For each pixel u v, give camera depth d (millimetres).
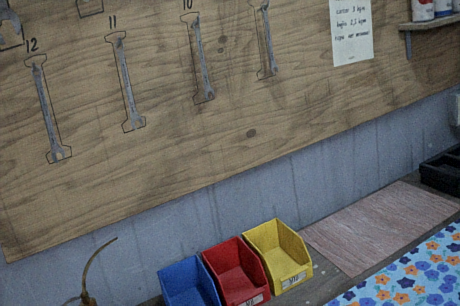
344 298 813
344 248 974
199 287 964
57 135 804
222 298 857
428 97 1249
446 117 1304
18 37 740
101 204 867
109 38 812
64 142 812
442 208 1018
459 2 1100
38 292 863
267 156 1015
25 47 749
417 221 996
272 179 1059
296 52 996
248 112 972
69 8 769
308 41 1004
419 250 889
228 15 907
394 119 1202
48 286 870
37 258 850
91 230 868
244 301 828
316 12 999
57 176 818
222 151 962
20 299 848
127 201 890
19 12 732
